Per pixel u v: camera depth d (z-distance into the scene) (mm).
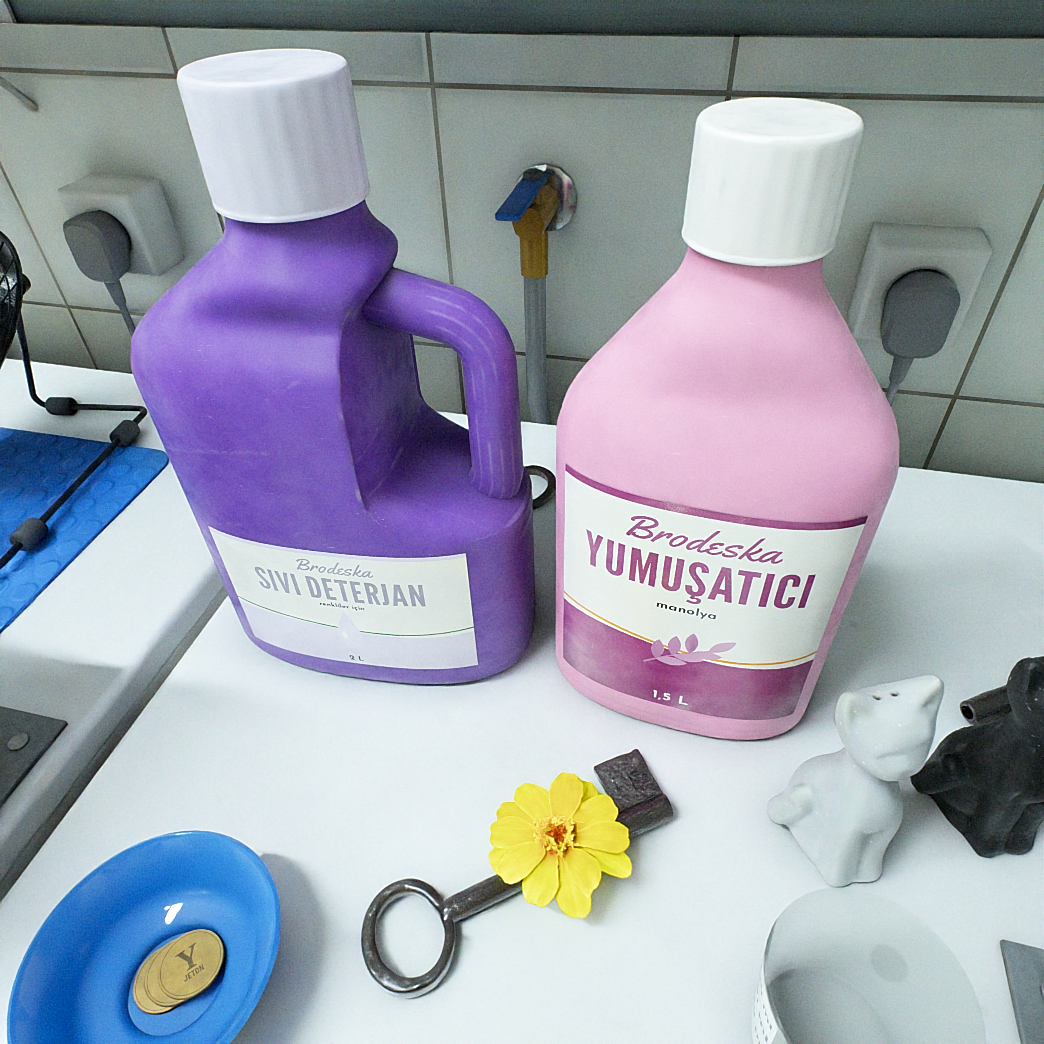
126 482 547
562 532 334
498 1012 293
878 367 569
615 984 299
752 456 264
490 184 550
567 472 306
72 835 351
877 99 459
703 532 288
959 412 577
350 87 256
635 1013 291
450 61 503
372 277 279
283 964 307
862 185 491
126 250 608
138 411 609
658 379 266
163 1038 282
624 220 543
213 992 296
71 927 294
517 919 318
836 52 448
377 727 390
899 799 296
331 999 298
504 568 358
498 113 516
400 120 536
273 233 264
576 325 608
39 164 632
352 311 282
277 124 239
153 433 598
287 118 239
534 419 624
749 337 244
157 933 309
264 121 238
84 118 595
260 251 267
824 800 310
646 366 266
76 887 298
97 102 583
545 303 558
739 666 334
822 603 305
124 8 540
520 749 378
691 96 481
